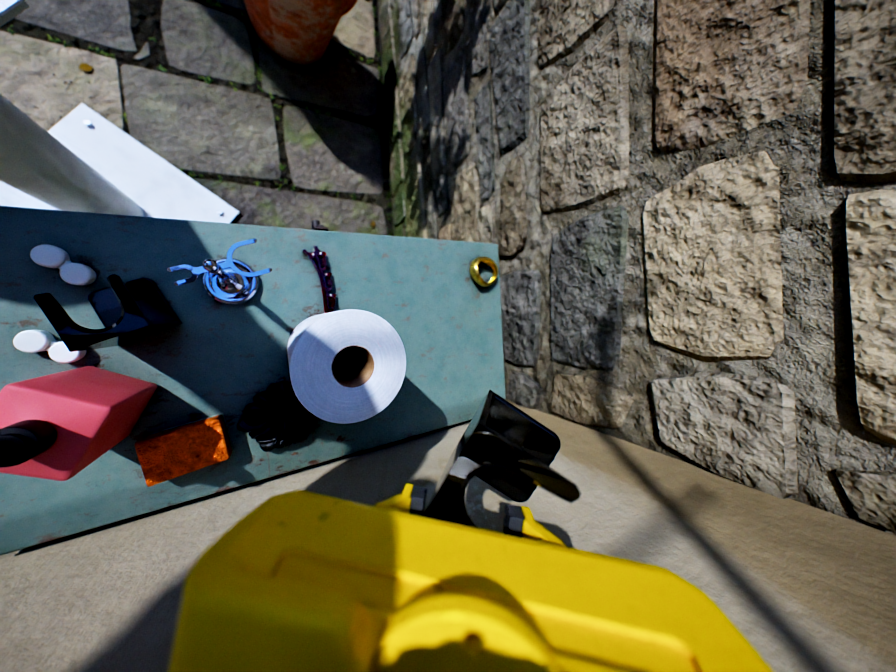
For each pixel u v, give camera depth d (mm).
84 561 340
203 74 1141
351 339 303
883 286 294
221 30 1165
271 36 1166
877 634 221
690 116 422
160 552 346
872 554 287
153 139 1074
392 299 566
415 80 1179
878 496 309
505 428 249
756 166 371
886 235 291
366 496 429
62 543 371
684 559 294
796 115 341
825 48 320
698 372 443
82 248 365
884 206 291
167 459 384
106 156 1006
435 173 1098
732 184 390
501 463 155
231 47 1182
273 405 446
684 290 443
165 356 405
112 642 249
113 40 1019
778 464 370
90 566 332
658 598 110
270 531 116
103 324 371
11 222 337
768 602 249
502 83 739
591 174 557
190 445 396
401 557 113
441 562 113
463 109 896
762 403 378
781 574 272
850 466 328
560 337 648
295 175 1305
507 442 156
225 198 1183
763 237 370
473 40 831
